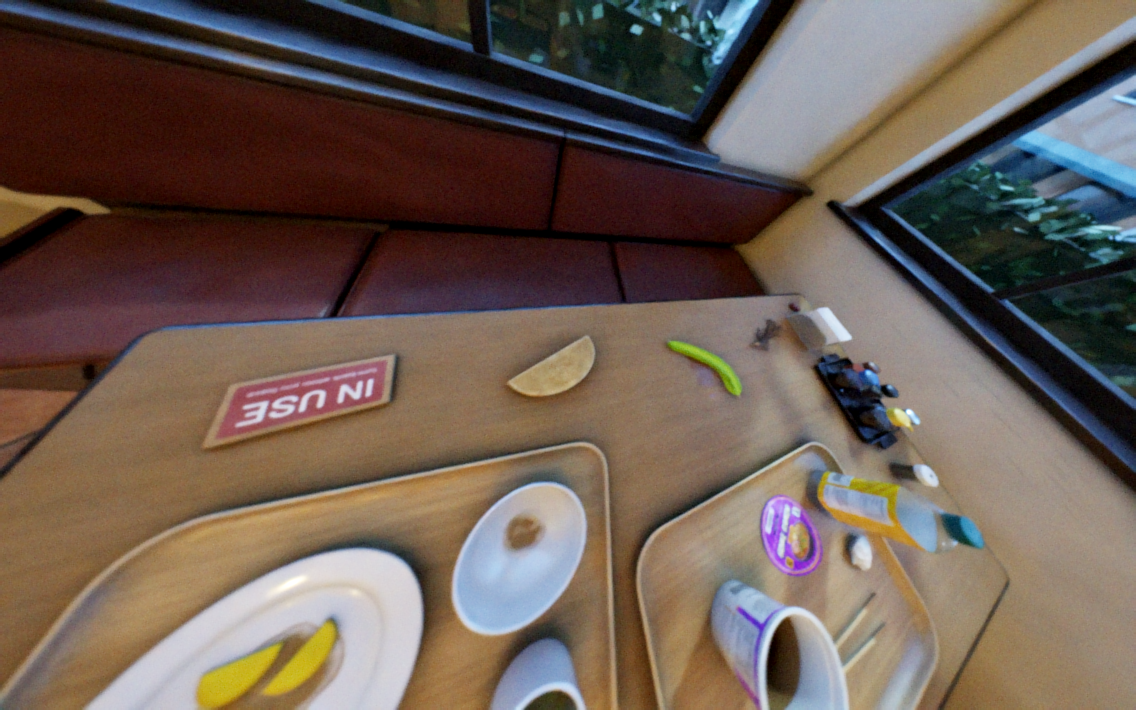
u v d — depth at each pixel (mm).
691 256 1181
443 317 427
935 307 721
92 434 251
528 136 609
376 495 282
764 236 1250
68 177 482
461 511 296
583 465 361
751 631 266
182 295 516
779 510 407
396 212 697
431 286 698
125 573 211
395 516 278
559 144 646
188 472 255
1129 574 479
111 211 594
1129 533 481
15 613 193
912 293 765
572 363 424
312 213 657
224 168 525
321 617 226
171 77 403
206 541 233
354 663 218
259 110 458
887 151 835
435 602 253
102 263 504
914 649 353
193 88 418
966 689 641
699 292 1055
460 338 415
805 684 261
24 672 176
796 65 628
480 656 243
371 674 216
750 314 693
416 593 243
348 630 226
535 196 760
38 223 510
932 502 514
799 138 845
